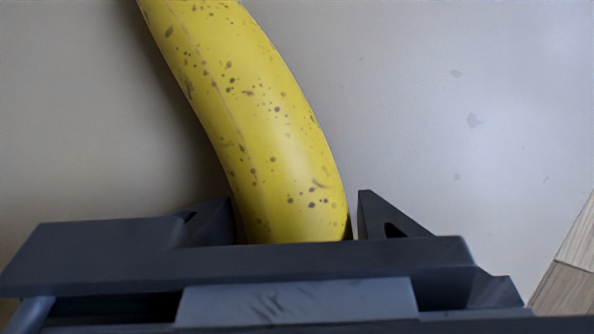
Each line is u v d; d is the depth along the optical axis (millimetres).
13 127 134
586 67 146
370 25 140
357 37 140
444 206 146
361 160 143
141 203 138
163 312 73
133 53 135
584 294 950
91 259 72
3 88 133
